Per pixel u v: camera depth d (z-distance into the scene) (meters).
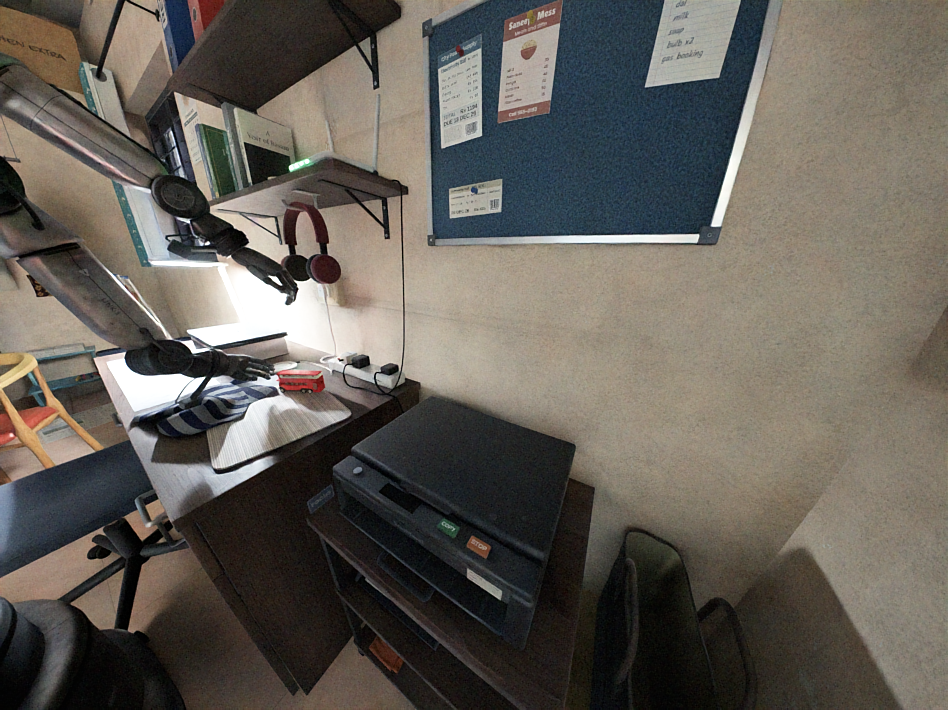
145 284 2.201
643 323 0.451
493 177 0.492
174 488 0.384
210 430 0.517
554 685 0.293
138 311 0.400
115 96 1.377
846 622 0.301
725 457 0.445
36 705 0.297
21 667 0.311
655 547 0.541
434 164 0.546
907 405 0.297
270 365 0.648
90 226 1.872
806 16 0.263
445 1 0.448
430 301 0.684
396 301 0.749
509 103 0.438
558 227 0.462
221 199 0.708
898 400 0.309
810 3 0.258
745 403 0.408
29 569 0.819
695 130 0.336
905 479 0.281
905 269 0.283
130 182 0.363
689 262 0.393
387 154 0.613
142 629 0.715
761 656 0.412
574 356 0.532
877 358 0.317
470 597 0.333
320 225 0.579
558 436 0.609
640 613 0.606
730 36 0.291
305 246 0.899
